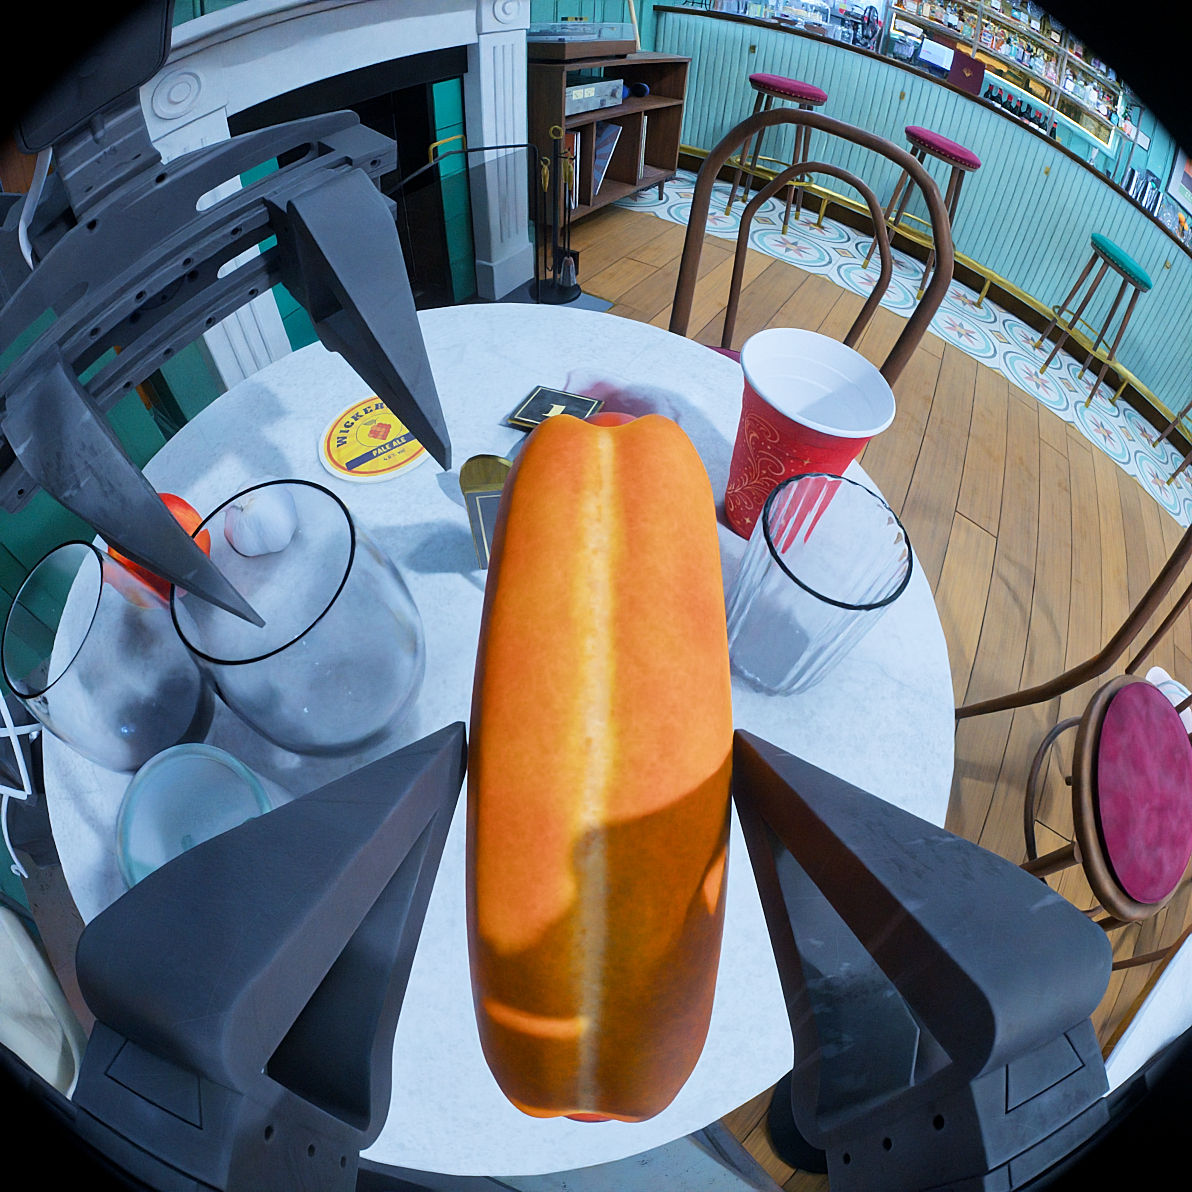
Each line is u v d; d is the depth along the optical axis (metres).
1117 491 1.471
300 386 0.397
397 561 0.318
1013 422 1.573
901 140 1.717
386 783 0.075
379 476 0.347
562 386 0.395
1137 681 0.597
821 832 0.068
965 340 1.816
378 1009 0.061
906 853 0.058
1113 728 0.540
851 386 0.272
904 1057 0.056
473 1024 0.203
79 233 0.077
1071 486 1.445
